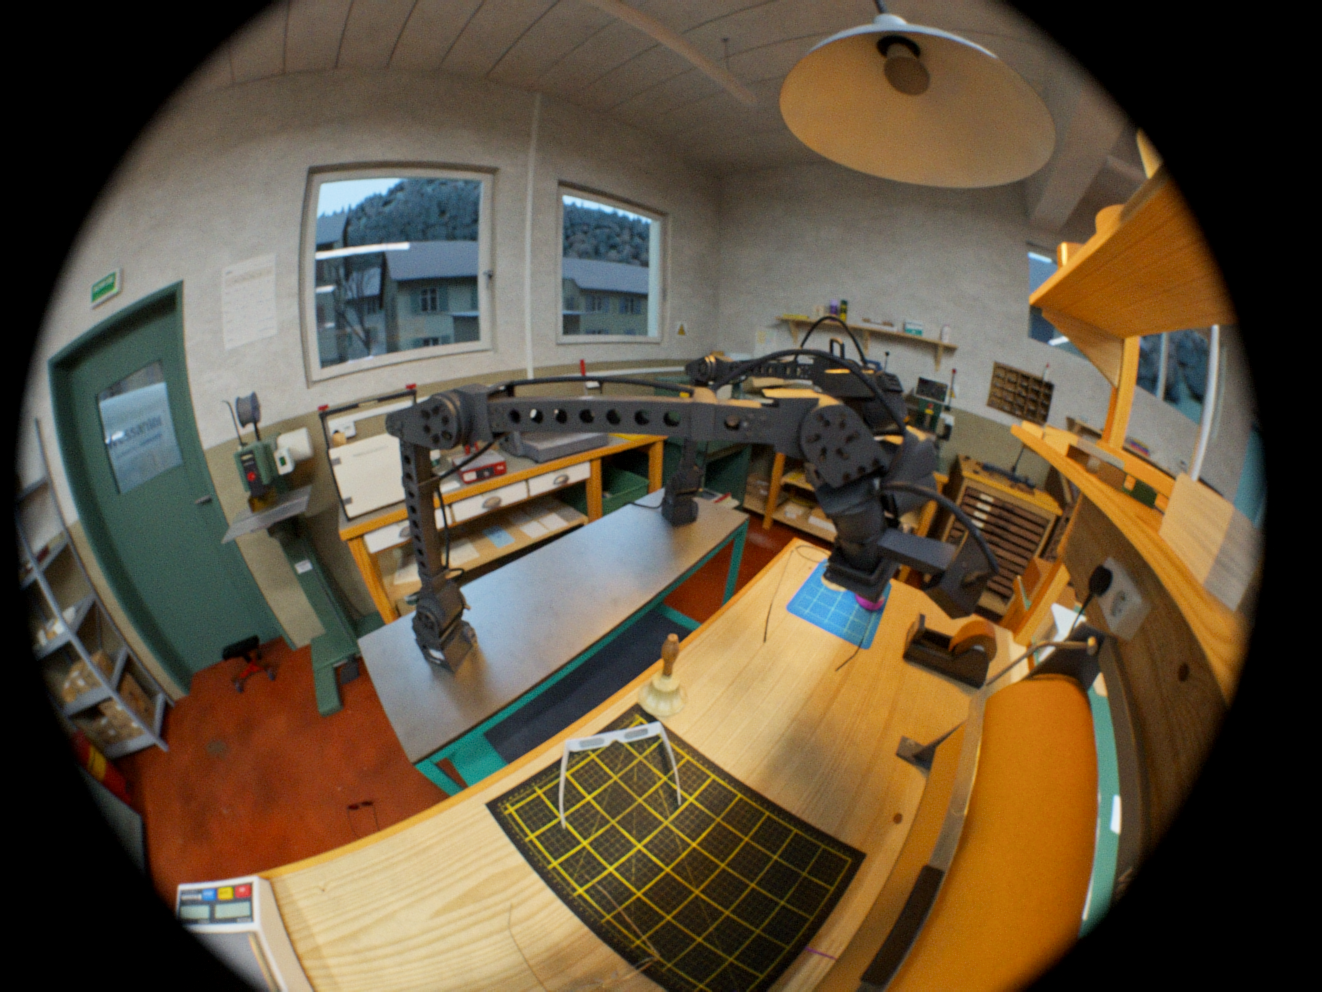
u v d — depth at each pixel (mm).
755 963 132
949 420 1909
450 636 594
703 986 111
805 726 461
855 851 249
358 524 1040
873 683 516
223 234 443
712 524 1174
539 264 1758
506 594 829
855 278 2080
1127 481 190
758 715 492
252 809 423
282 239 711
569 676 1181
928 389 1690
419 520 450
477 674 601
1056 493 1210
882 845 244
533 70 870
